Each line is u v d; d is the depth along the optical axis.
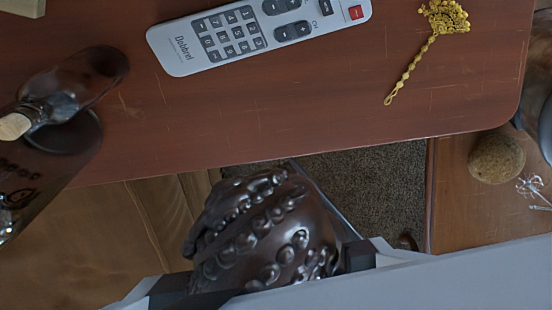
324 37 0.312
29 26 0.262
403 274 0.065
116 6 0.268
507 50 0.356
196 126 0.322
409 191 1.285
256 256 0.081
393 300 0.056
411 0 0.314
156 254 0.639
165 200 0.648
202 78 0.304
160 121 0.313
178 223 0.694
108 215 0.571
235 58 0.279
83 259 0.591
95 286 0.612
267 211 0.087
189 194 0.786
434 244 0.843
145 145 0.319
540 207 0.846
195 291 0.082
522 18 0.344
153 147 0.321
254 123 0.332
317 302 0.057
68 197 0.542
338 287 0.061
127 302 0.079
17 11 0.246
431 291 0.058
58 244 0.570
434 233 0.827
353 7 0.279
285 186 0.100
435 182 0.763
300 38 0.283
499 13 0.337
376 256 0.099
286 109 0.333
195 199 0.799
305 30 0.279
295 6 0.270
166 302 0.083
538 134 0.486
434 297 0.056
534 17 0.597
